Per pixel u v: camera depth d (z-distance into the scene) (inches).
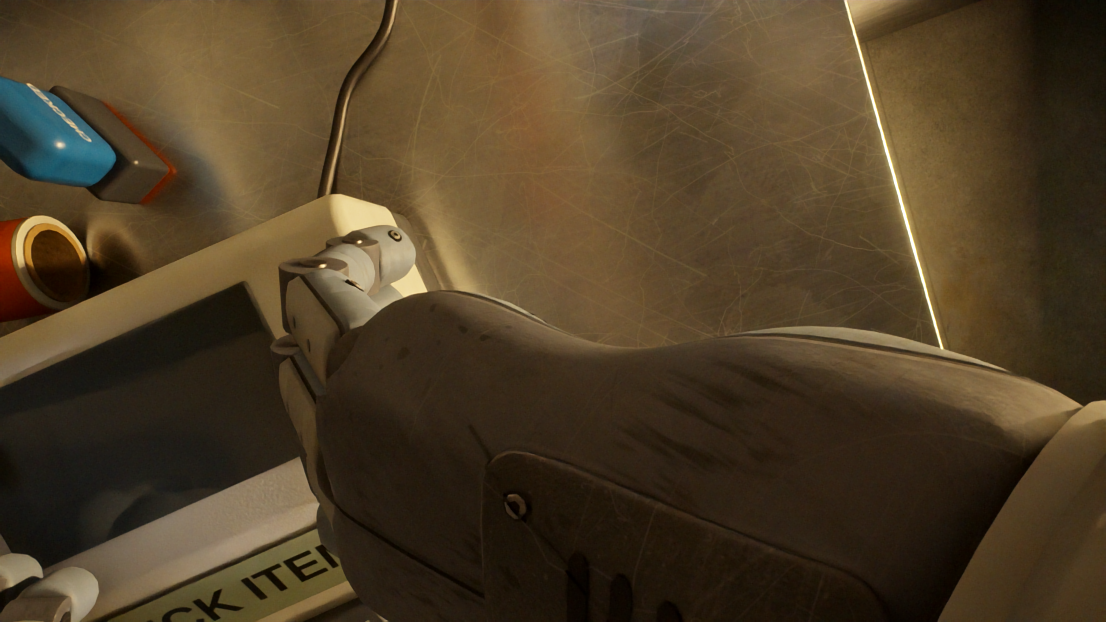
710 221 12.79
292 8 11.90
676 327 13.00
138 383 7.30
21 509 7.40
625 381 2.61
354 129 12.21
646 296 12.89
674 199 12.70
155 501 7.47
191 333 7.27
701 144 12.60
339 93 11.92
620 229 12.71
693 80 12.45
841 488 2.05
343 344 3.46
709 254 12.86
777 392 2.26
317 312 3.89
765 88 12.54
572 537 2.44
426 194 12.42
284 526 7.65
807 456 2.13
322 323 3.74
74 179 10.15
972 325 50.49
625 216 12.68
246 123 12.09
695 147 12.60
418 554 3.13
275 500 7.55
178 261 7.44
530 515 2.55
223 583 7.81
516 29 12.16
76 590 6.42
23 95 9.46
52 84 11.83
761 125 12.62
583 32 12.23
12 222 10.84
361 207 8.19
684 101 12.48
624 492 2.33
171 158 12.09
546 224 12.62
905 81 47.98
